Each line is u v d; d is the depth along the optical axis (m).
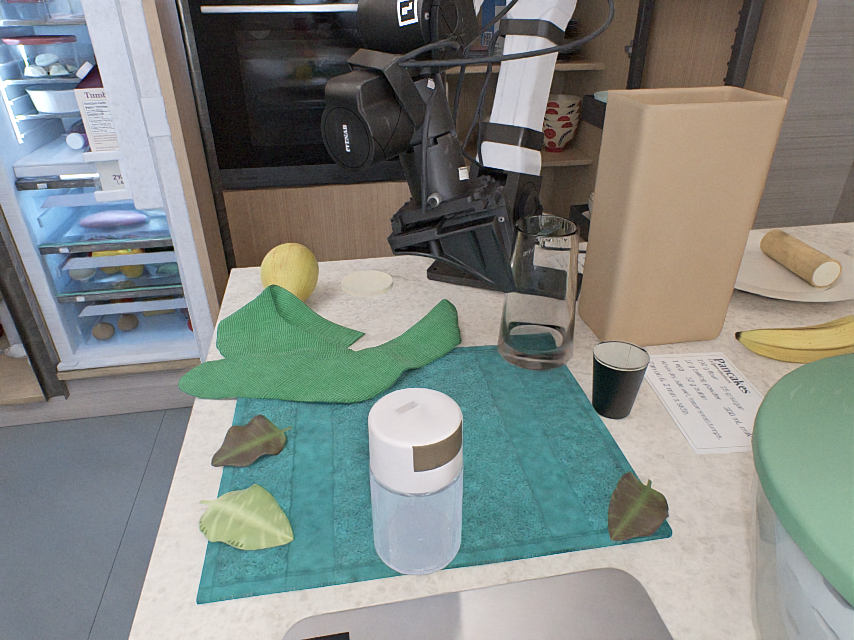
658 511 0.420
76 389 1.916
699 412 0.531
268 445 0.484
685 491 0.450
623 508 0.420
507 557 0.393
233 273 0.798
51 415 1.947
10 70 1.639
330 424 0.514
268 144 1.706
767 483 0.277
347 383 0.557
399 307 0.711
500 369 0.587
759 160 0.540
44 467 1.772
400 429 0.336
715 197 0.552
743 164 0.541
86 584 1.423
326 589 0.378
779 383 0.336
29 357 1.805
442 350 0.612
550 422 0.515
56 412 1.945
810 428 0.294
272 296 0.659
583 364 0.602
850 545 0.236
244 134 1.575
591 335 0.652
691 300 0.608
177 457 1.808
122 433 1.907
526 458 0.476
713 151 0.527
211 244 1.256
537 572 0.388
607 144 0.576
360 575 0.382
